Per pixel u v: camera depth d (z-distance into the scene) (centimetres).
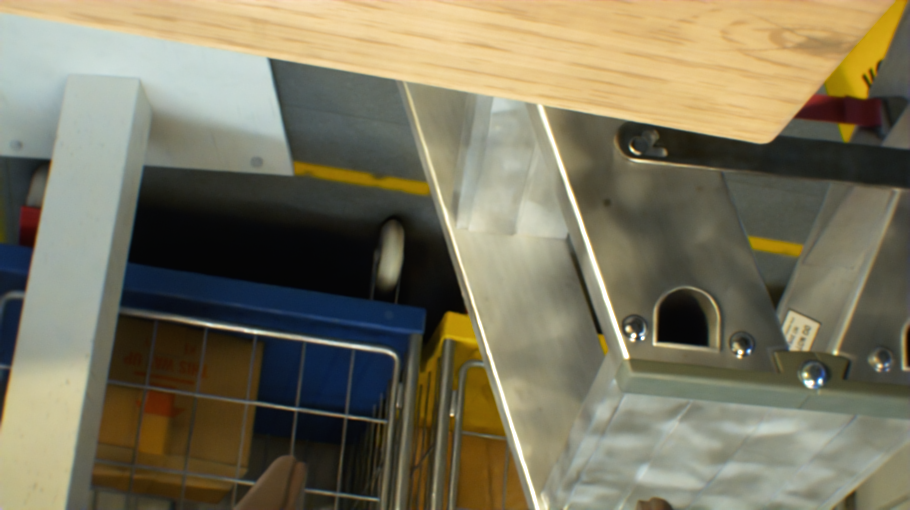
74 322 209.3
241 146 240.4
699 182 90.9
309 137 238.8
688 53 30.0
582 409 102.8
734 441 102.2
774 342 87.7
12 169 257.5
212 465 253.9
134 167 223.6
